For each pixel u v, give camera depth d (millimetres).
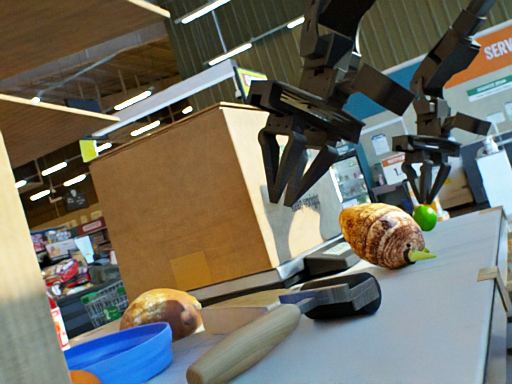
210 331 600
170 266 789
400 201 11642
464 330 344
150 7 250
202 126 747
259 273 734
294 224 818
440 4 11073
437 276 536
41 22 240
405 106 501
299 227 830
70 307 2985
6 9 219
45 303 304
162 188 785
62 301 2945
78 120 403
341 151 11376
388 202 11753
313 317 504
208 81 5080
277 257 735
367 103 11762
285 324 423
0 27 236
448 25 11027
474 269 515
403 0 11376
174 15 13775
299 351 416
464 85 10935
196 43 13553
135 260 817
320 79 548
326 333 446
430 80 922
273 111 551
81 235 12870
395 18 11451
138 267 816
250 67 12950
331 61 537
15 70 299
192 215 766
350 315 484
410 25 11325
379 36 11639
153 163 789
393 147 911
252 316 525
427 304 438
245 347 390
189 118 758
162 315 624
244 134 763
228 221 741
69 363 589
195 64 13618
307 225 860
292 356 408
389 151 11665
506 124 10660
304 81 564
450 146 977
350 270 761
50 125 398
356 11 557
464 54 908
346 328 442
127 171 811
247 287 744
